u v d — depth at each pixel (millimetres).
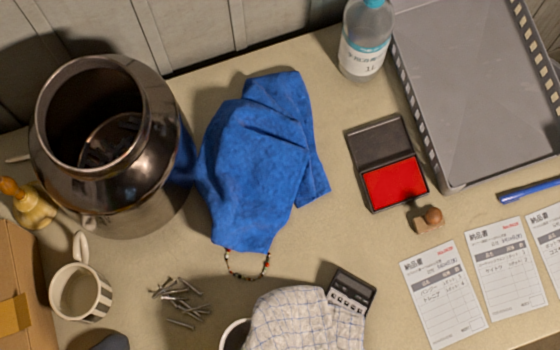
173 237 1206
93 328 1167
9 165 1241
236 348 1151
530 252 1193
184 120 1088
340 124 1256
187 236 1206
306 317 1131
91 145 1238
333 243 1201
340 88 1274
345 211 1215
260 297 1108
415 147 1244
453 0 1314
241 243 1186
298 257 1195
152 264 1194
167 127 1018
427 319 1166
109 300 1160
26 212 1171
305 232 1207
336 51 1293
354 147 1242
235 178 1198
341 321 1130
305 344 1112
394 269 1189
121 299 1179
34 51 1087
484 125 1250
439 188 1219
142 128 961
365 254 1196
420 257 1193
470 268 1188
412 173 1218
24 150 1248
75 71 1008
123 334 1153
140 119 1241
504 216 1211
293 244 1201
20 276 1068
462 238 1202
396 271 1188
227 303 1176
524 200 1218
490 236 1201
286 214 1195
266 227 1192
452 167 1230
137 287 1184
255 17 1227
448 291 1178
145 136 983
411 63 1282
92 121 1234
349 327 1124
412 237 1203
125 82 1177
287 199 1201
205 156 1220
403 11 1308
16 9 975
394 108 1264
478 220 1210
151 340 1162
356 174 1232
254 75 1282
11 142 1252
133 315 1172
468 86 1269
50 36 1057
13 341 1028
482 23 1301
